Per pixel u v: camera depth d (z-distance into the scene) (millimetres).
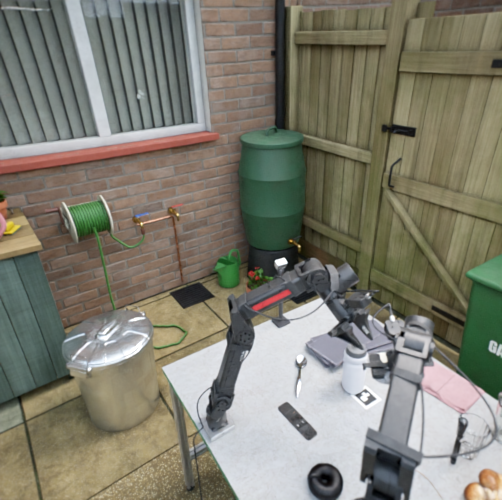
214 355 1566
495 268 1683
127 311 2176
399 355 831
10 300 2039
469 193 2166
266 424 1293
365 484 1130
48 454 2027
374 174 2615
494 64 1886
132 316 2115
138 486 1868
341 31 2557
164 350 2617
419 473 1157
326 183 3128
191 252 3205
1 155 2339
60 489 1879
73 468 1958
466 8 3195
